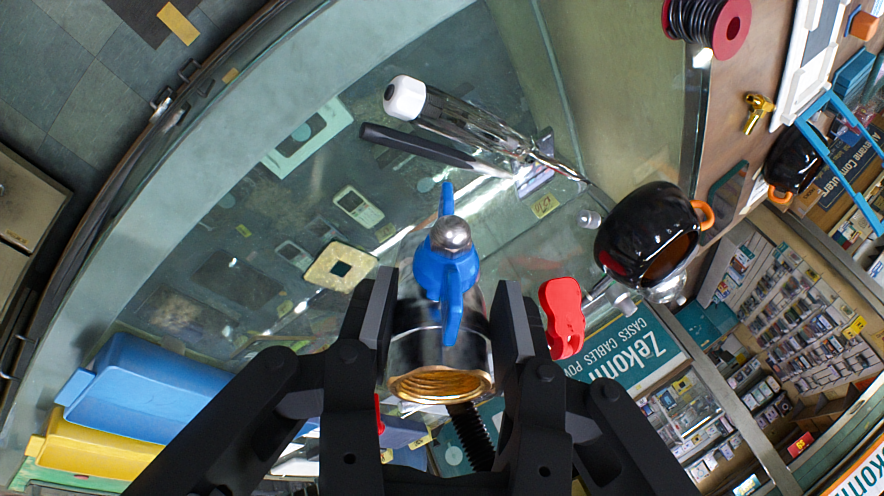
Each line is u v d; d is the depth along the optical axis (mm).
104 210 492
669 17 176
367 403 75
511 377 98
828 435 1463
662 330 2452
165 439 265
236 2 694
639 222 280
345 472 57
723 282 3522
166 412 271
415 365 110
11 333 676
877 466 1134
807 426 2750
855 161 2073
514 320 106
